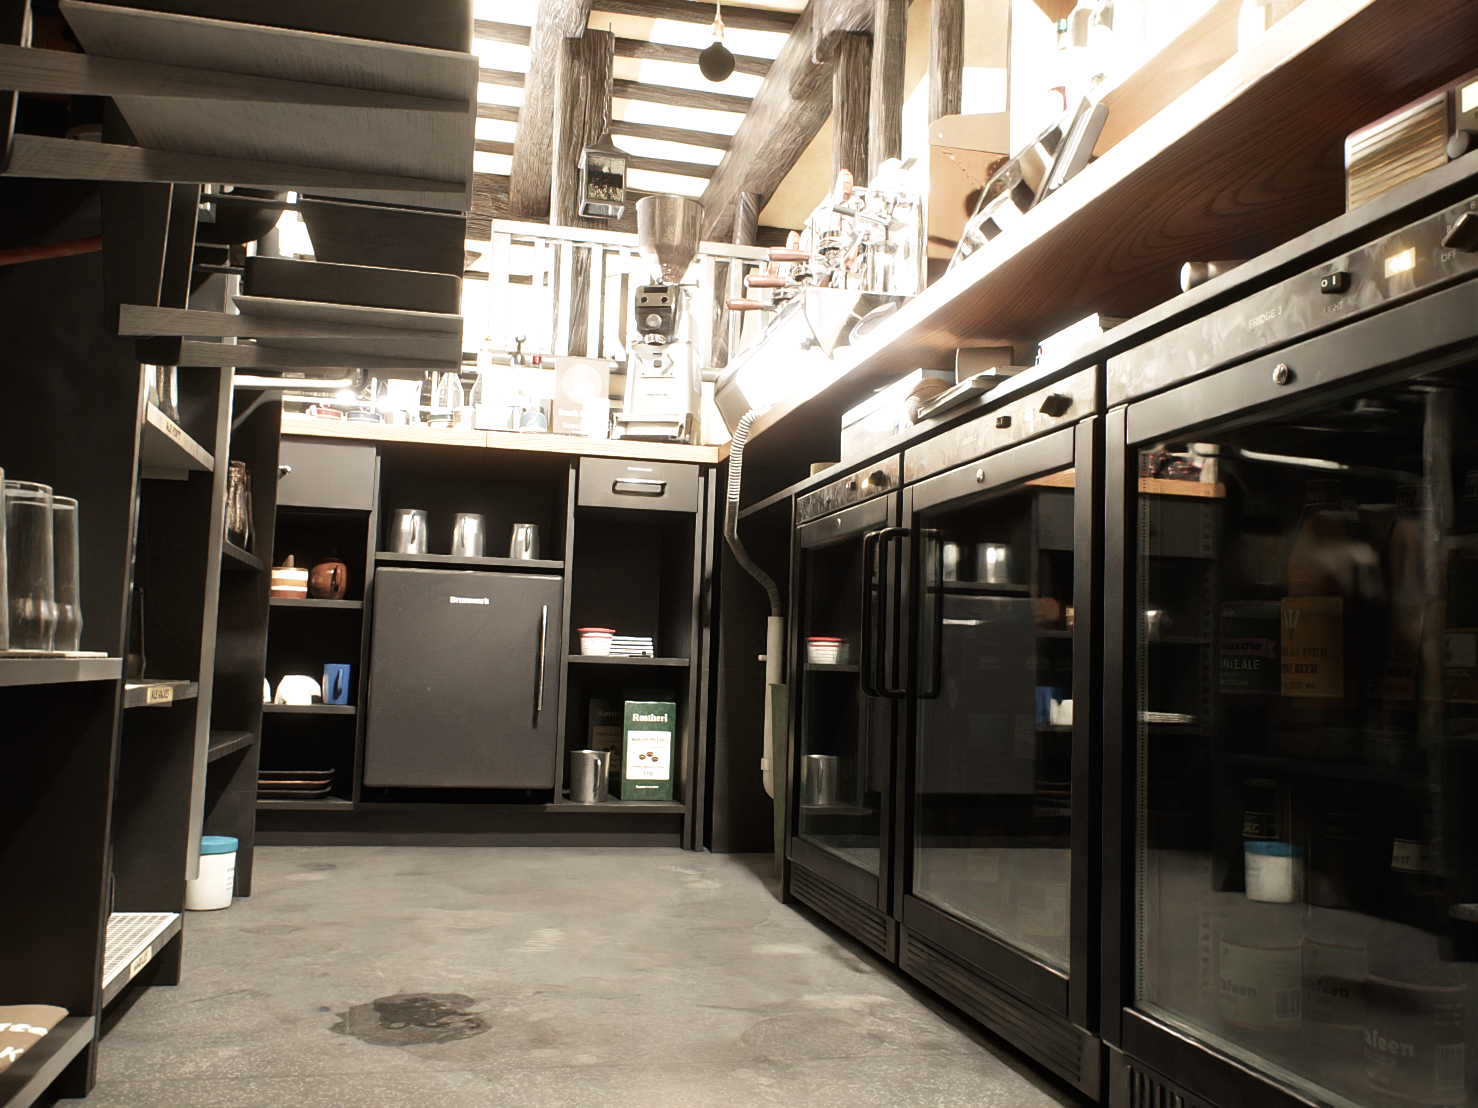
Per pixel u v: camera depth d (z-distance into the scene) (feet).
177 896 5.785
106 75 2.066
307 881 8.495
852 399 8.000
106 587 4.426
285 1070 4.643
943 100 11.826
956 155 8.947
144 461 5.685
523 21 17.109
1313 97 3.689
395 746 9.912
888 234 9.545
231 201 4.953
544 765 10.148
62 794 4.345
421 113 2.243
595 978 6.151
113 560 4.437
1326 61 3.474
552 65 16.712
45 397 4.431
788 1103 4.474
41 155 2.400
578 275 15.719
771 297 10.886
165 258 3.941
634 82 18.735
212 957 6.309
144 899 5.754
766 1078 4.739
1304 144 4.010
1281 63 3.504
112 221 3.581
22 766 4.325
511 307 24.406
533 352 12.554
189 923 7.071
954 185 8.943
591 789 10.577
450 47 2.055
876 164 13.451
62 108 4.516
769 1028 5.399
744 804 10.506
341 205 4.962
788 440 9.510
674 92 18.867
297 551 11.715
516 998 5.739
